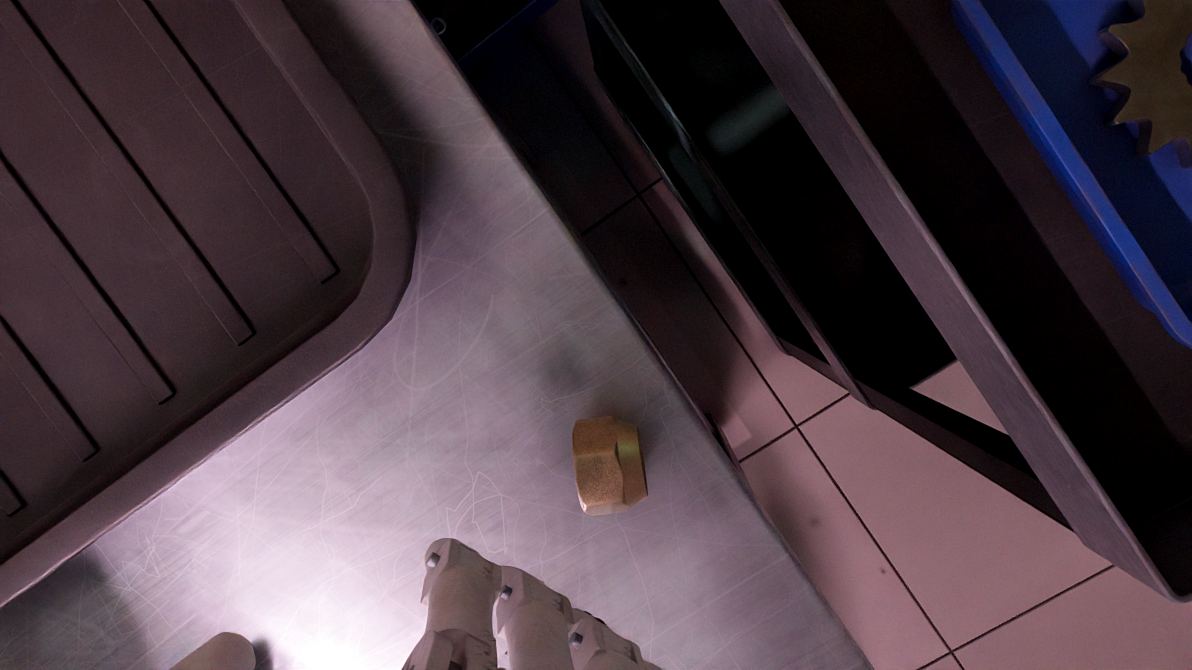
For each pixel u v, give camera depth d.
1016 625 1.118
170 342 0.233
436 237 0.224
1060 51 0.275
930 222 0.288
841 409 1.104
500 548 0.235
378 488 0.237
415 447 0.233
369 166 0.173
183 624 0.251
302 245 0.223
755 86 0.594
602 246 1.110
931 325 0.604
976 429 0.438
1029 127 0.268
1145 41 0.262
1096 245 0.283
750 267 0.929
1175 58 0.262
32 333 0.238
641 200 1.097
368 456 0.236
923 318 0.604
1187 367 0.285
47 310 0.236
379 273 0.176
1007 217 0.285
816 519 1.129
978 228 0.287
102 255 0.232
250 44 0.218
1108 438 0.292
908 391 0.554
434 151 0.220
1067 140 0.247
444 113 0.219
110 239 0.231
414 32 0.217
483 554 0.236
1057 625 1.111
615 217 1.102
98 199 0.230
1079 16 0.272
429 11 0.930
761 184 0.604
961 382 1.080
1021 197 0.283
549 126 1.095
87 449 0.240
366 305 0.177
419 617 0.241
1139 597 1.093
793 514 1.132
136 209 0.229
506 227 0.221
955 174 0.285
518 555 0.234
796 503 1.129
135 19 0.219
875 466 1.109
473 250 0.223
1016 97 0.249
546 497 0.231
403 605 0.241
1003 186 0.284
